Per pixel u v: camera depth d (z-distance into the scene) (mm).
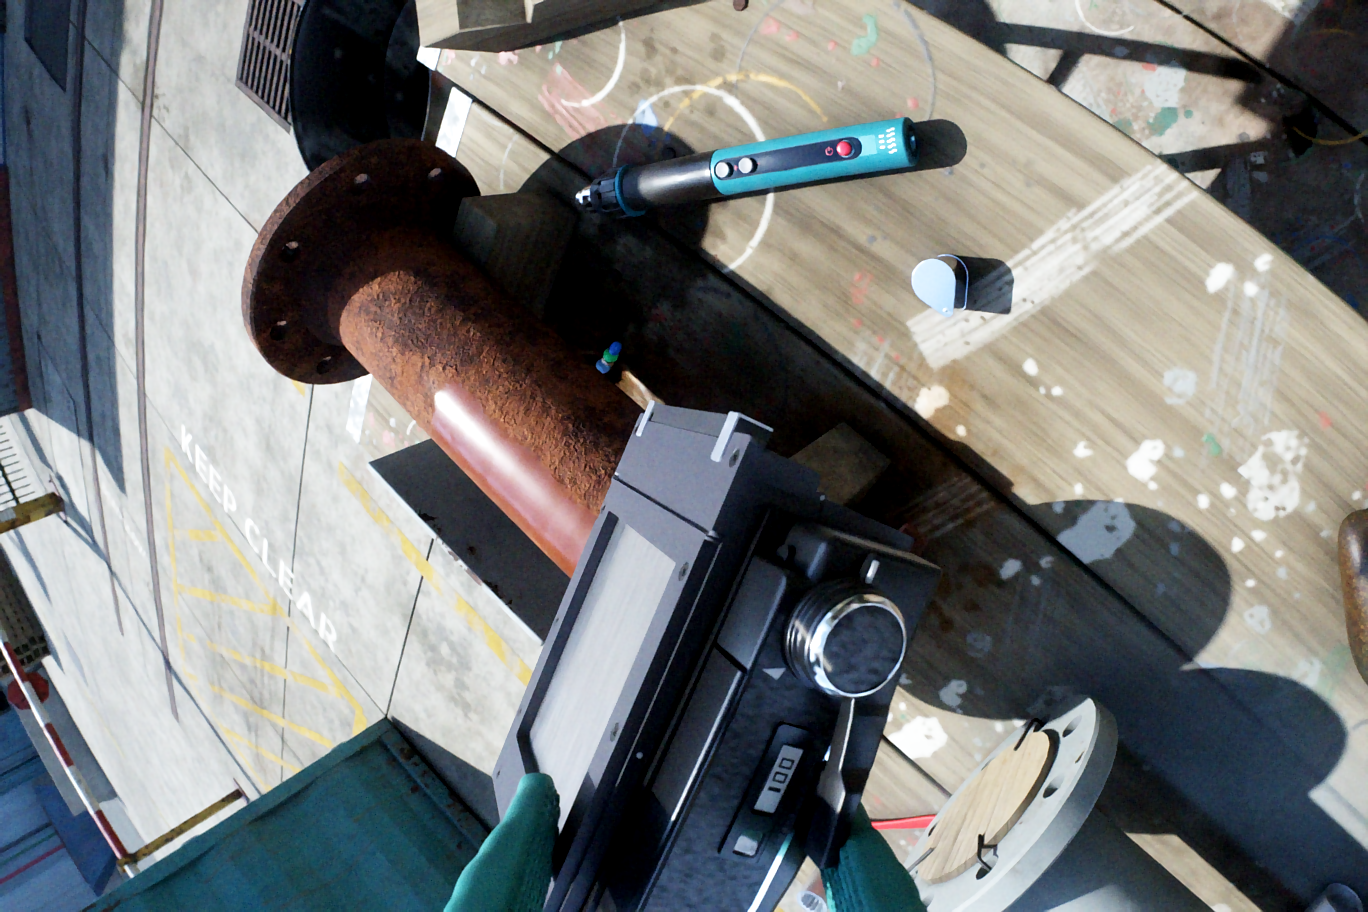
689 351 592
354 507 2479
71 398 4462
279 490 2792
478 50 576
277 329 550
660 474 201
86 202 3296
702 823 146
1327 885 427
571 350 522
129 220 2987
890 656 143
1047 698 516
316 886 2295
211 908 2088
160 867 2073
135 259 3054
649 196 529
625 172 537
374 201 531
